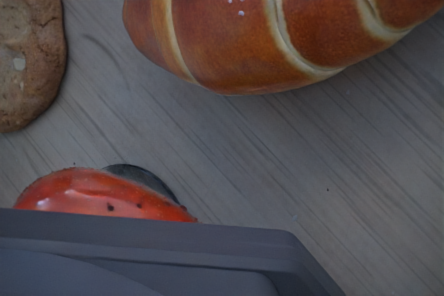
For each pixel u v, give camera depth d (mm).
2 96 417
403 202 307
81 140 401
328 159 323
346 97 315
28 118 412
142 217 238
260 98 338
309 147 328
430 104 296
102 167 395
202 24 288
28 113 409
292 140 332
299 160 331
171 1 298
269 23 276
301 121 328
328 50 276
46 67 394
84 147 401
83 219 188
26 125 418
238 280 165
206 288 159
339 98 317
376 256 317
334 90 318
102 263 168
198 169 362
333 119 320
